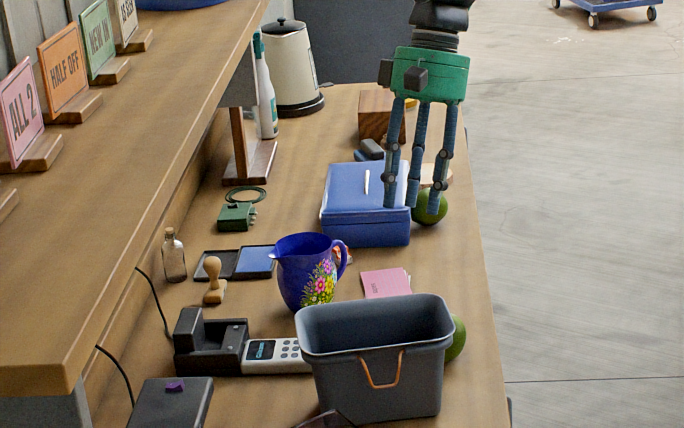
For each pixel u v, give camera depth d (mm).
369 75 4419
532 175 4465
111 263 803
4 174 998
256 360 1555
